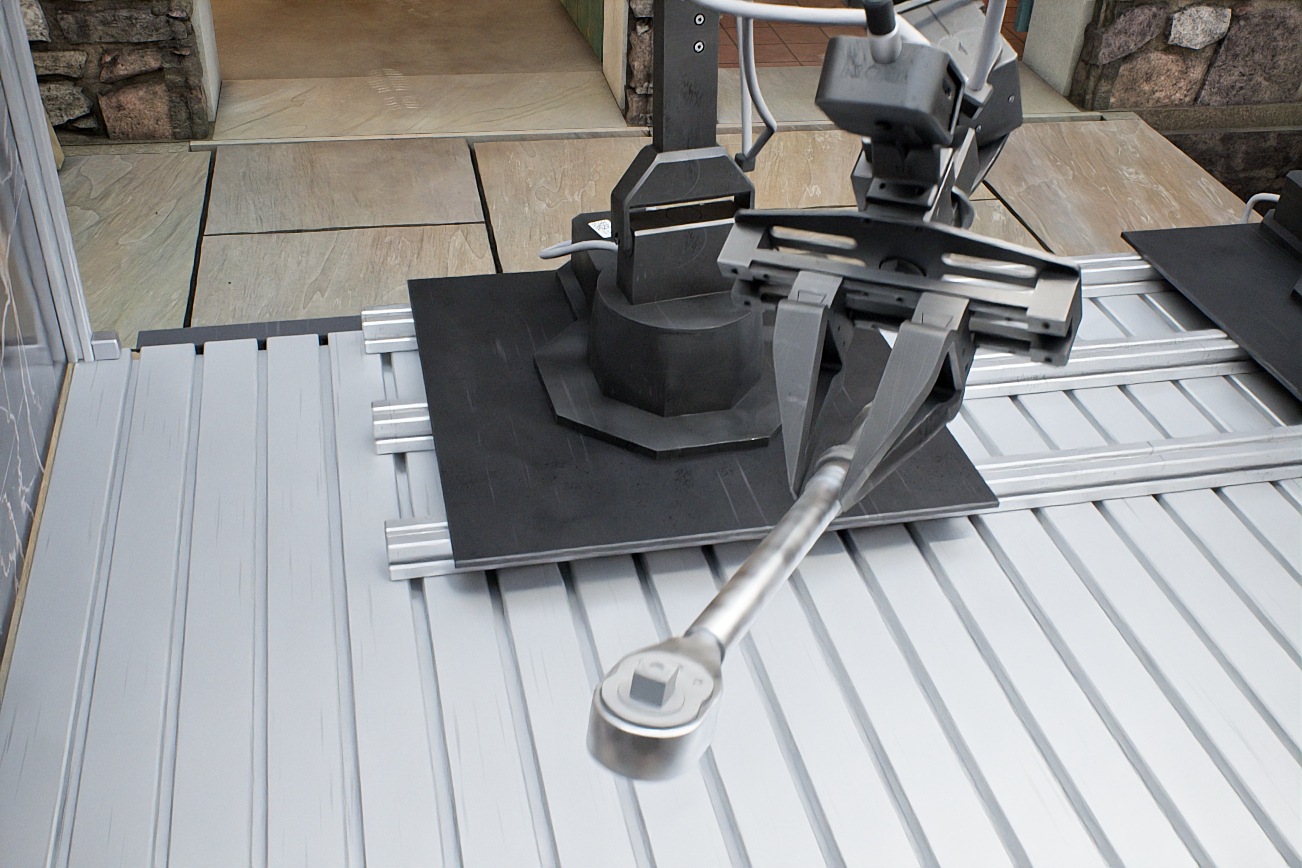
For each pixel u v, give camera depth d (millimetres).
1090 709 838
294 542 931
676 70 915
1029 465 1001
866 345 1114
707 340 970
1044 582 935
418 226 2995
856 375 1075
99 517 943
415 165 3238
